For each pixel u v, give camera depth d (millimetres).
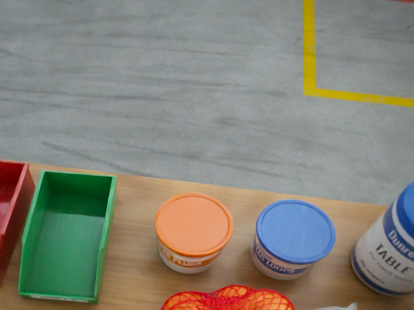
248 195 842
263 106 2083
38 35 2296
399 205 626
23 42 2268
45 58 2213
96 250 775
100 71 2176
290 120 2043
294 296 744
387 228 655
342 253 786
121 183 850
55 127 1996
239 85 2147
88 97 2089
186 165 1906
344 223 816
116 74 2168
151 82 2146
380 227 676
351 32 2355
